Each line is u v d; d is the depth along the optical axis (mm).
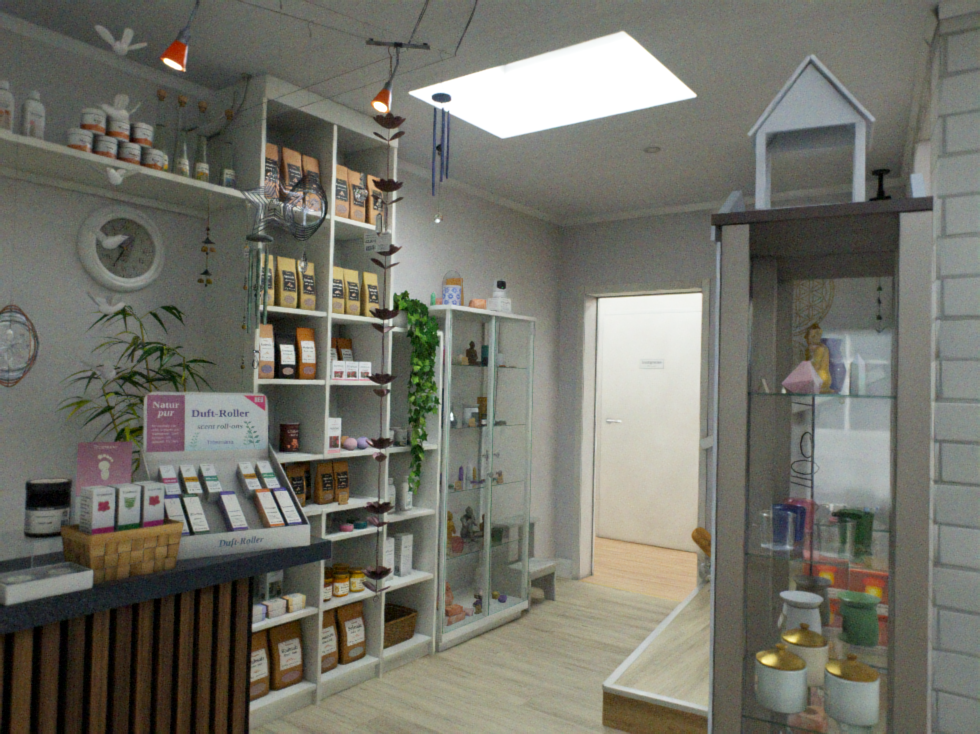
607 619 4331
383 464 3427
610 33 2473
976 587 2148
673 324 6270
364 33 2517
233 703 1469
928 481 1316
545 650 3806
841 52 2570
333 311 3203
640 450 6412
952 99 2223
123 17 2446
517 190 4535
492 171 4137
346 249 3624
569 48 3351
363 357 3529
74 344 2646
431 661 3619
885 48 2532
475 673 3484
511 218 4837
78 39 2617
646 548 6235
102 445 1519
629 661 3250
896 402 1344
